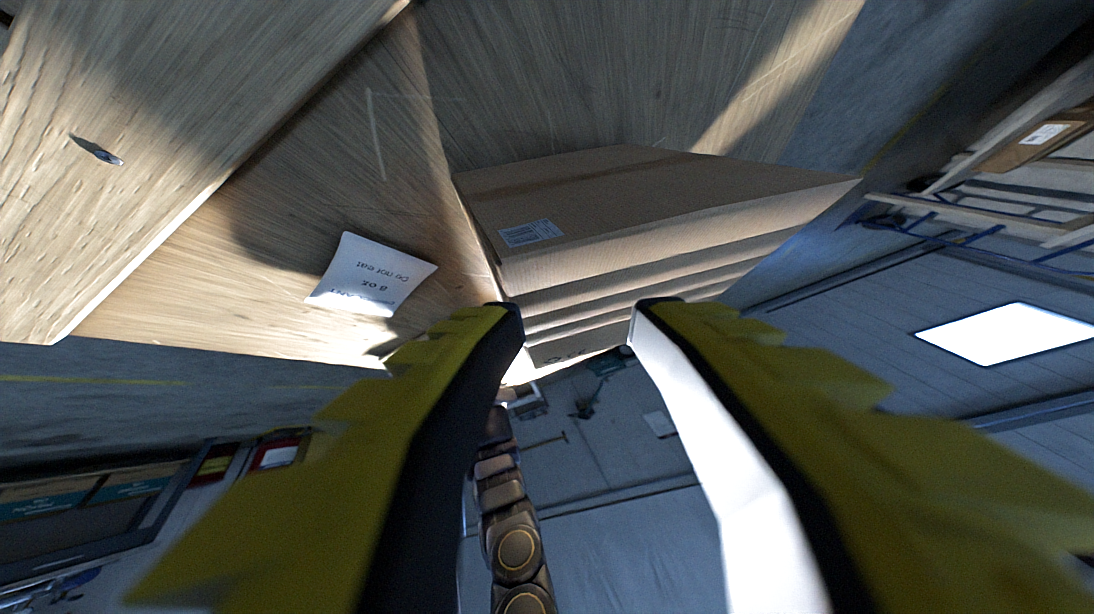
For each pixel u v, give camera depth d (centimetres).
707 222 10.3
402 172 19.5
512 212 12.1
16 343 83.1
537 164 19.4
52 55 10.4
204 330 28.0
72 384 107.5
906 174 157.9
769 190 10.5
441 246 27.3
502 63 15.6
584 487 352.5
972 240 157.9
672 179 13.1
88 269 17.9
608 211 10.5
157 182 14.8
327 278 24.4
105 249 17.1
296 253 23.0
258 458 223.2
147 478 184.6
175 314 25.0
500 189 15.2
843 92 90.5
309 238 22.1
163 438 183.6
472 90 16.4
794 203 11.0
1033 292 265.8
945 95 106.7
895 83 93.7
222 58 11.7
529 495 379.8
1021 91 119.0
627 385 405.0
